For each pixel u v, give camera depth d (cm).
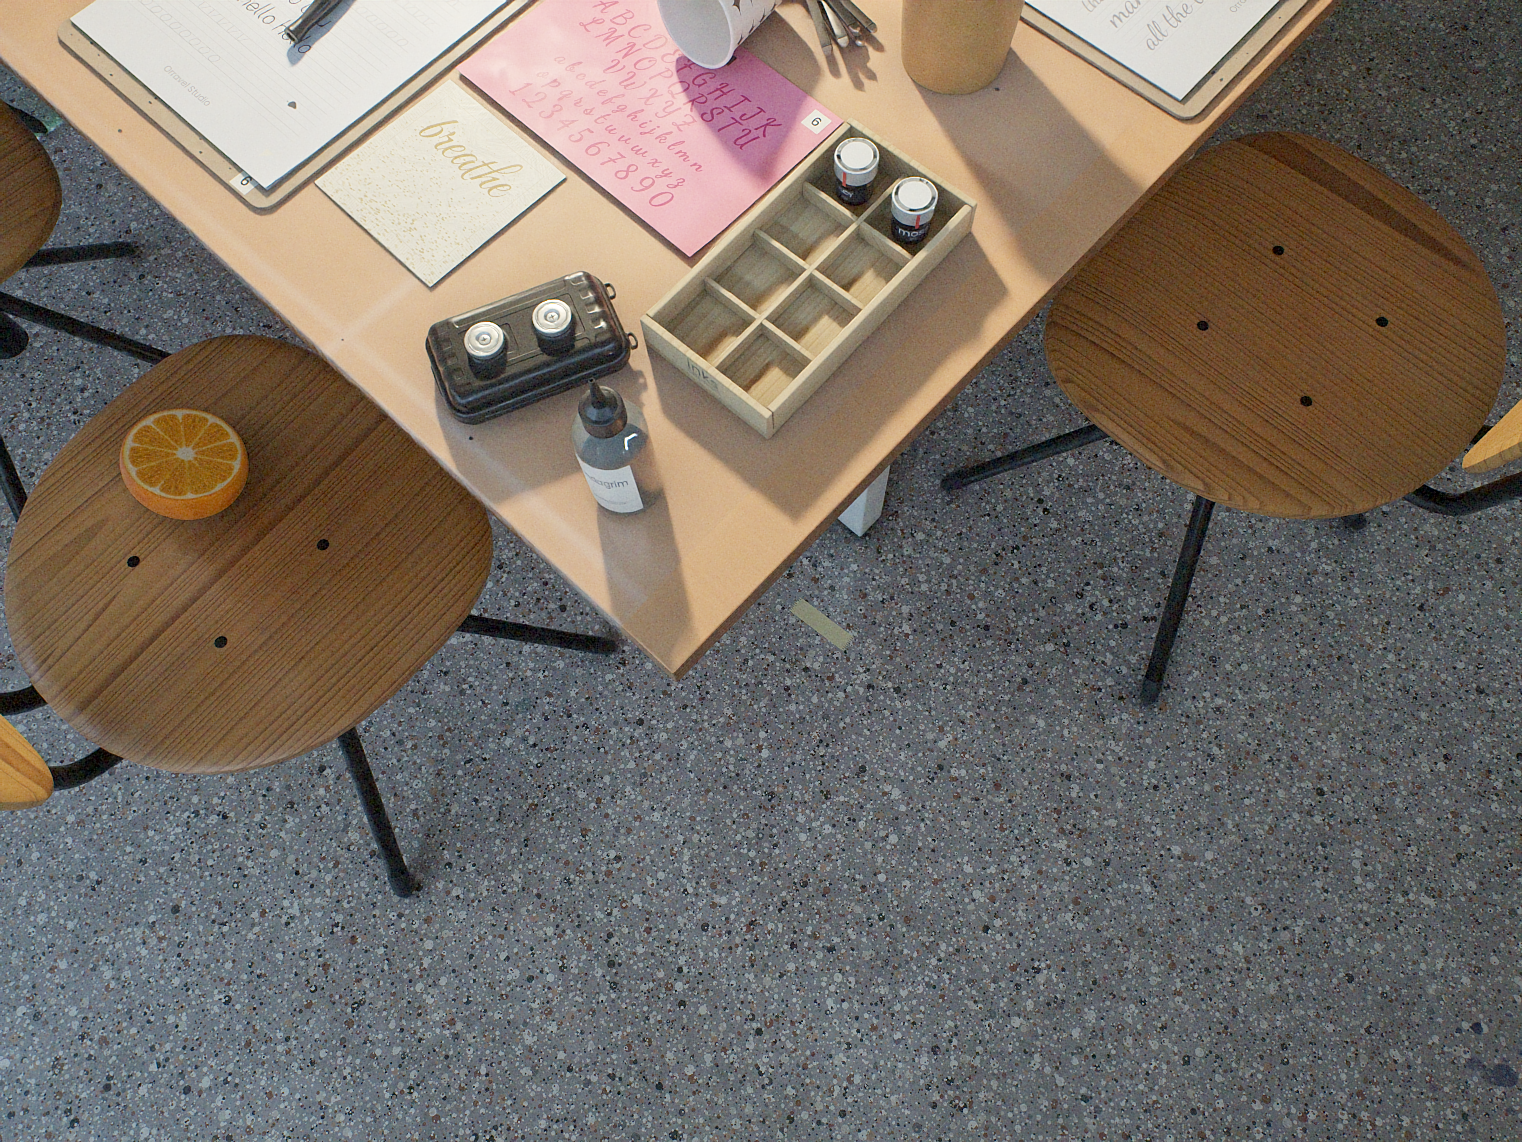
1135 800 138.1
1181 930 132.8
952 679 144.0
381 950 134.1
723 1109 127.3
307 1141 127.3
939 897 134.6
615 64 83.0
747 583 68.7
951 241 75.3
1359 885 134.1
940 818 137.9
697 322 74.5
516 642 147.1
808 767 140.4
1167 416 105.3
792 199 77.0
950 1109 126.7
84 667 98.2
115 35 84.3
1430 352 107.1
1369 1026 128.8
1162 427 104.9
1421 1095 126.3
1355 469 103.1
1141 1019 129.5
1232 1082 127.1
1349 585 147.1
